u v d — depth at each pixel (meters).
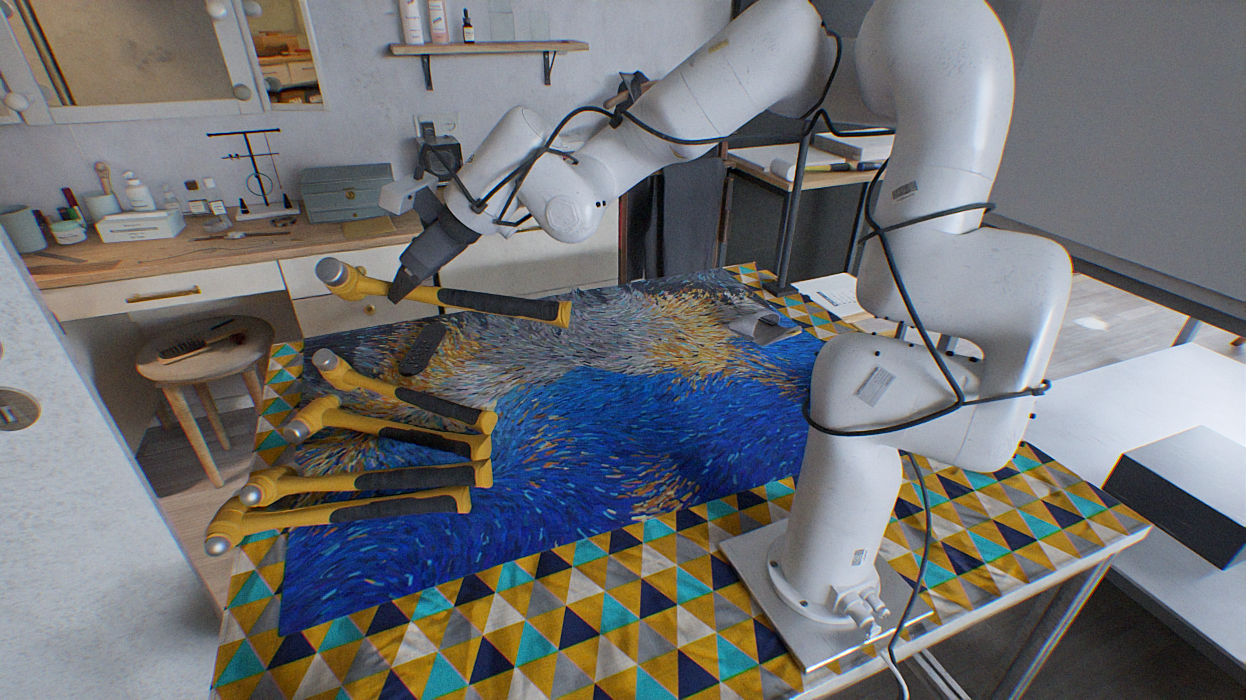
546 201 0.611
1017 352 0.451
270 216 1.761
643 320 1.216
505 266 1.863
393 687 0.574
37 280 1.372
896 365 0.493
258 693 0.568
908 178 0.482
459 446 0.831
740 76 0.533
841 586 0.613
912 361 0.492
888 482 0.546
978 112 0.449
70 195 1.606
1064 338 2.683
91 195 1.642
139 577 0.741
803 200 2.657
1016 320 0.449
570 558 0.706
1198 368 2.056
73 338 1.527
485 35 1.898
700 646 0.613
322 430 0.904
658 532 0.742
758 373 1.052
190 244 1.571
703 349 1.119
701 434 0.905
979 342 0.483
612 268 2.022
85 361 1.560
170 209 1.662
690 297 1.310
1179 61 1.057
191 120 1.709
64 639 0.742
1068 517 0.770
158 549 0.732
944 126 0.460
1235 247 1.032
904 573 0.693
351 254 1.623
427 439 0.846
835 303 2.546
